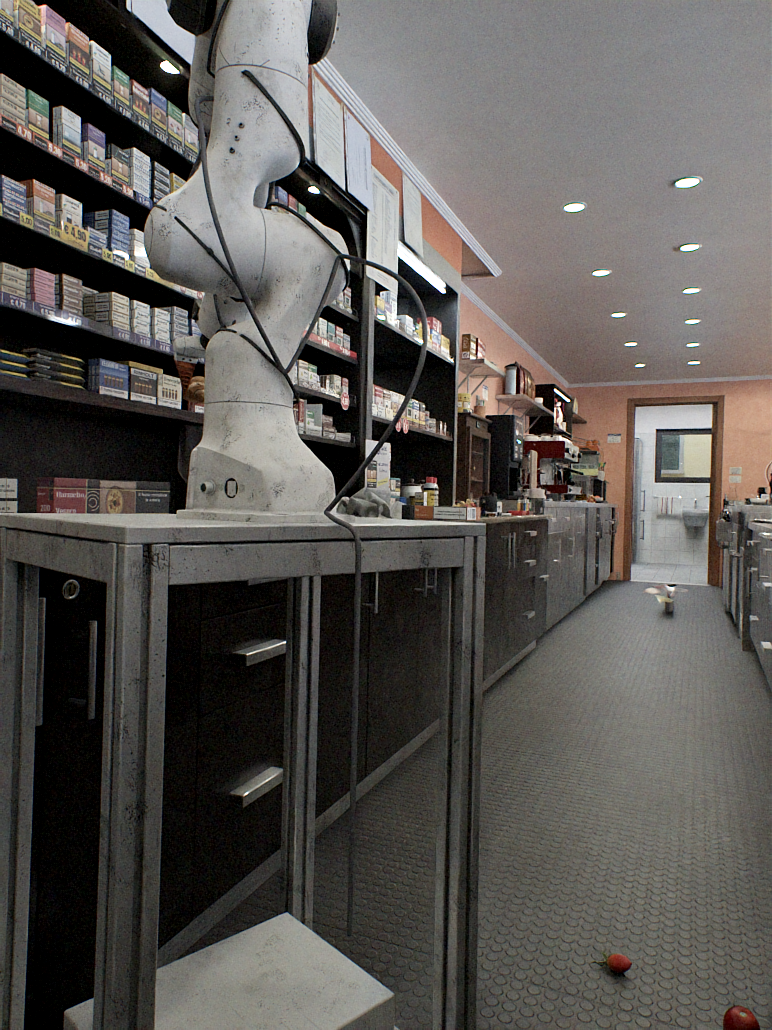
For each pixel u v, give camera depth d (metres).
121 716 0.641
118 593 0.648
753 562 4.464
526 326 6.126
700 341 6.570
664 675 3.902
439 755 0.960
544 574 4.467
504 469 4.683
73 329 1.677
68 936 1.108
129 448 2.130
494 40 2.377
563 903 1.661
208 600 1.393
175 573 0.671
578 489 6.172
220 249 0.868
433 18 2.277
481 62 2.493
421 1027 1.267
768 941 1.549
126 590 0.640
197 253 0.862
